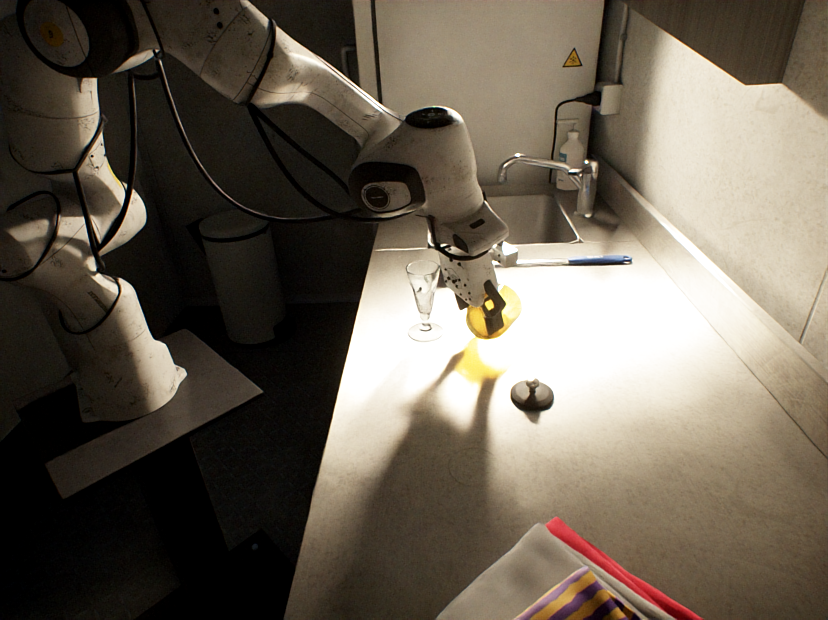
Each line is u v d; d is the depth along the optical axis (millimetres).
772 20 753
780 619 504
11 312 1687
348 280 2910
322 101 771
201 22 618
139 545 1663
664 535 585
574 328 948
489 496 641
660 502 622
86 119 727
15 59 656
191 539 1149
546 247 1255
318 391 2272
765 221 837
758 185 853
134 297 914
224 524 1712
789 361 727
